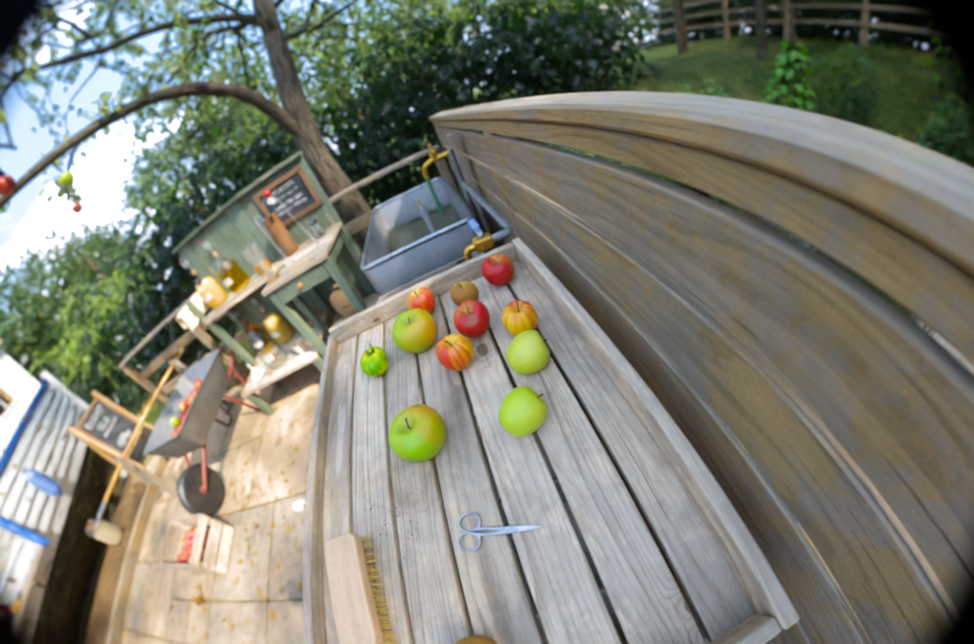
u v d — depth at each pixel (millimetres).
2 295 3794
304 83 10608
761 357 212
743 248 192
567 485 358
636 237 349
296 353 1918
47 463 996
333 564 322
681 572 237
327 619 300
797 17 3183
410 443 400
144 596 1068
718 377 289
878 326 96
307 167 1573
